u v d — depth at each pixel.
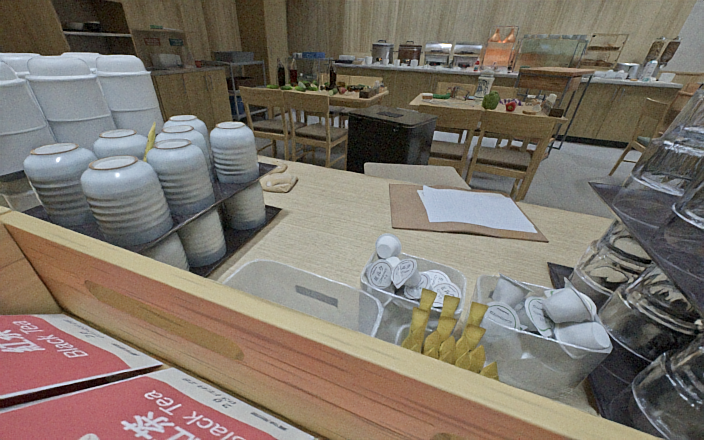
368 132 1.536
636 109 3.814
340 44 5.402
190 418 0.081
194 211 0.402
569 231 0.579
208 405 0.090
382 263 0.315
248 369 0.093
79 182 0.351
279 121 2.963
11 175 0.368
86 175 0.302
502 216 0.607
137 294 0.097
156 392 0.089
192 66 3.426
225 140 0.454
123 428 0.069
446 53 4.457
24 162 0.333
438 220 0.582
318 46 5.563
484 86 2.568
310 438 0.093
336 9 5.151
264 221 0.563
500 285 0.305
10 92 0.361
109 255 0.096
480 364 0.209
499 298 0.302
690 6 3.677
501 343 0.294
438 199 0.659
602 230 0.586
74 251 0.099
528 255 0.506
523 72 3.136
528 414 0.058
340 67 4.935
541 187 2.831
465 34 4.649
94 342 0.109
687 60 3.907
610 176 3.149
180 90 3.140
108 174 0.302
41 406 0.070
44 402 0.072
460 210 0.612
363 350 0.069
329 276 0.443
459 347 0.214
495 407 0.059
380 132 1.486
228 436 0.078
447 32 4.722
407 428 0.075
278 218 0.584
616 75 3.880
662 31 3.864
